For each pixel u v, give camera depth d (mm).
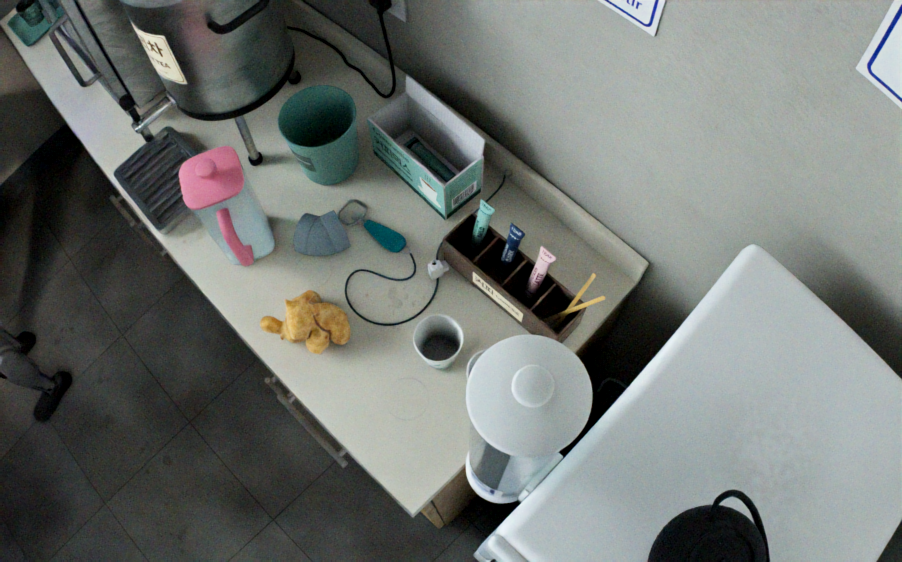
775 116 665
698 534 524
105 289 2151
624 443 634
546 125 1038
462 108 1201
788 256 807
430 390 1081
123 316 2110
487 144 1193
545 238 1182
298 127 1202
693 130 790
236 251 1032
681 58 717
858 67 524
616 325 1365
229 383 2016
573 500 614
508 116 1104
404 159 1150
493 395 490
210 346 2064
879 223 636
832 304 794
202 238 1199
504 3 886
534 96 1004
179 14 882
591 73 862
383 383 1087
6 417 1967
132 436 1949
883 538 574
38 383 1864
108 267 2184
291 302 1059
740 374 657
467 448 1043
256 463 1917
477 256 1092
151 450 1932
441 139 1199
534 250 1173
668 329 1205
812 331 672
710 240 922
